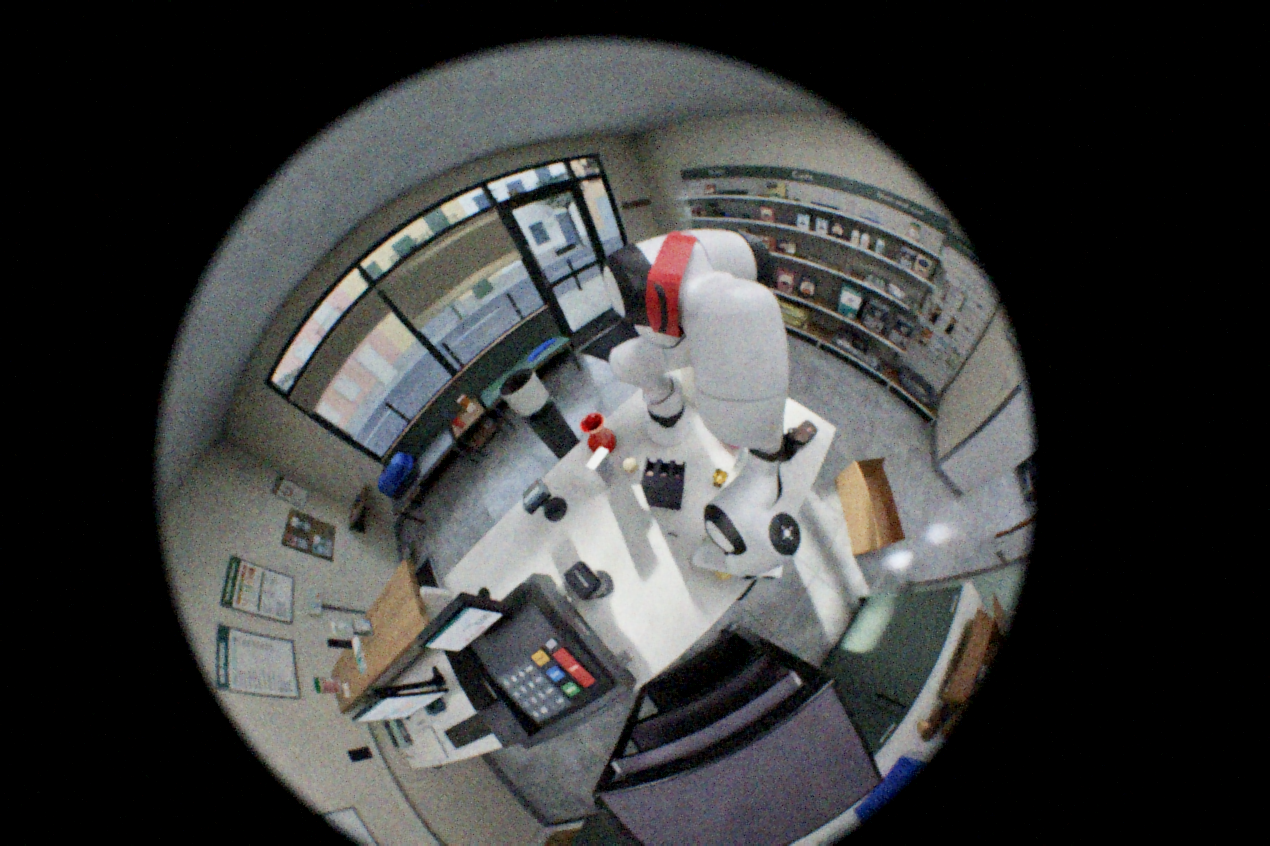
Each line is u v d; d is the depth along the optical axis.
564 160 1.016
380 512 2.268
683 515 0.651
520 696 0.399
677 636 0.501
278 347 0.599
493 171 0.842
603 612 0.594
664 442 0.765
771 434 0.208
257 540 0.534
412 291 1.280
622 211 1.796
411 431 2.143
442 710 0.633
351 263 0.735
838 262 0.923
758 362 0.156
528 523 0.811
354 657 0.562
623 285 0.186
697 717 0.497
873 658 0.368
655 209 1.924
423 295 1.372
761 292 0.126
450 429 2.311
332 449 1.483
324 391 1.152
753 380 0.167
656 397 0.595
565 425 1.581
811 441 0.591
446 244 1.177
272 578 0.545
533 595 0.519
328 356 1.038
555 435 1.560
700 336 0.178
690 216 1.586
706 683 0.843
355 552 1.596
